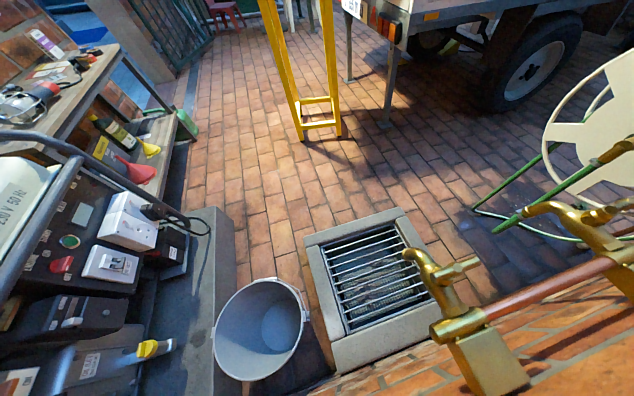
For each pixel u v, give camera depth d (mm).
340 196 1167
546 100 1600
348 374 606
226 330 634
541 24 1075
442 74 1923
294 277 922
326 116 1626
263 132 1547
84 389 445
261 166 1339
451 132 1438
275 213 1123
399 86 1834
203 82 2075
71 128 674
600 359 226
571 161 1231
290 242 1021
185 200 1210
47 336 375
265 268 952
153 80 2078
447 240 985
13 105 578
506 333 442
